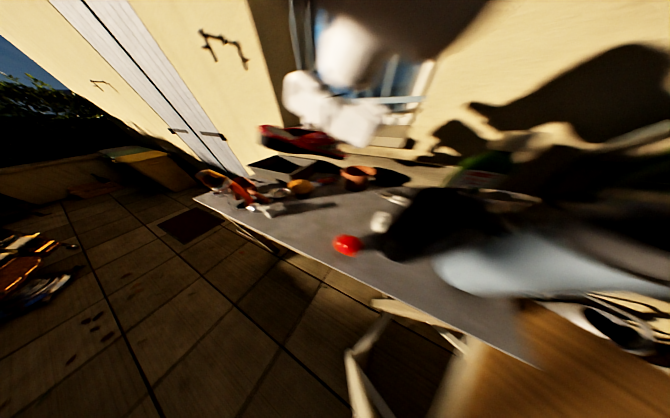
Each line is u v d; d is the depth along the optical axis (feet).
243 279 3.085
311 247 1.039
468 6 0.279
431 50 0.364
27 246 3.049
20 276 2.751
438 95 1.176
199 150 4.533
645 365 0.671
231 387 1.904
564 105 0.948
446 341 2.215
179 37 1.822
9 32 4.090
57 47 3.490
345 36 0.475
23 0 2.671
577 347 0.724
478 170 1.007
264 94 1.905
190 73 2.206
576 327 0.787
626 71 0.780
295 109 0.882
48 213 5.233
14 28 3.747
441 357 2.078
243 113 2.359
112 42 2.469
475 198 0.589
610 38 0.736
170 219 4.782
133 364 2.098
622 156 1.000
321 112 0.822
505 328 0.647
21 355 2.206
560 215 0.384
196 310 2.635
